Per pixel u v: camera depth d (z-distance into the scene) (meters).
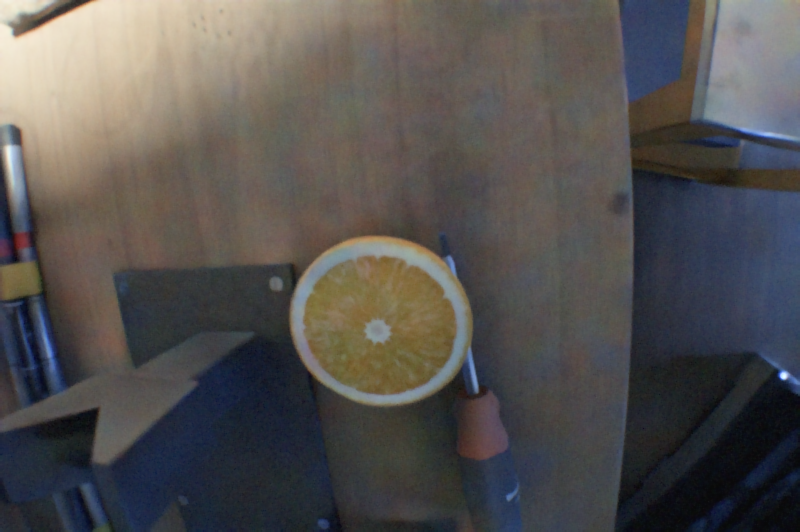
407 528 0.249
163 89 0.224
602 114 0.185
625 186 0.189
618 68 0.179
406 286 0.177
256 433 0.248
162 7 0.214
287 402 0.239
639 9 0.654
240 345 0.215
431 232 0.210
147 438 0.129
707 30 0.216
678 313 1.040
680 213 0.995
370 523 0.253
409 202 0.210
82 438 0.143
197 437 0.158
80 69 0.233
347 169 0.212
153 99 0.226
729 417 0.976
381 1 0.193
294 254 0.226
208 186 0.229
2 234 0.245
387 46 0.197
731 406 0.991
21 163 0.252
